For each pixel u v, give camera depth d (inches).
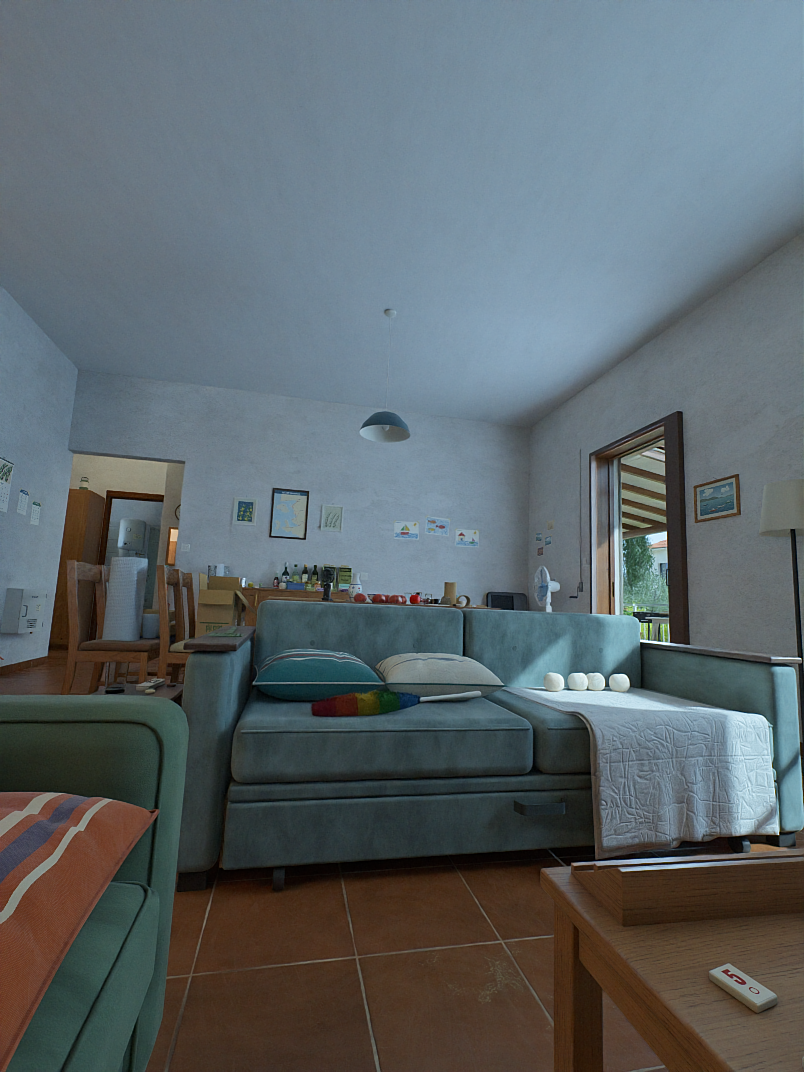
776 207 110.11
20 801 18.42
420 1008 35.99
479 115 92.45
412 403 225.66
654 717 59.55
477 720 56.26
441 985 38.26
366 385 209.10
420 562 228.39
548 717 58.74
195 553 207.55
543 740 57.04
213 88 89.66
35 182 112.11
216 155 103.24
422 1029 34.21
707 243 121.57
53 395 187.02
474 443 241.24
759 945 18.80
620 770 56.33
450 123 94.23
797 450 114.28
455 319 158.32
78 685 153.12
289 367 195.94
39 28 81.28
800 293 116.17
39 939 13.15
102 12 78.65
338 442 226.46
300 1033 33.48
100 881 16.88
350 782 52.28
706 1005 15.78
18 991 11.65
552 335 165.07
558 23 77.45
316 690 59.82
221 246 129.97
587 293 142.59
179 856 48.24
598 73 84.37
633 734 57.43
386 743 52.81
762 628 119.65
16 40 83.21
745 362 129.40
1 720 23.19
